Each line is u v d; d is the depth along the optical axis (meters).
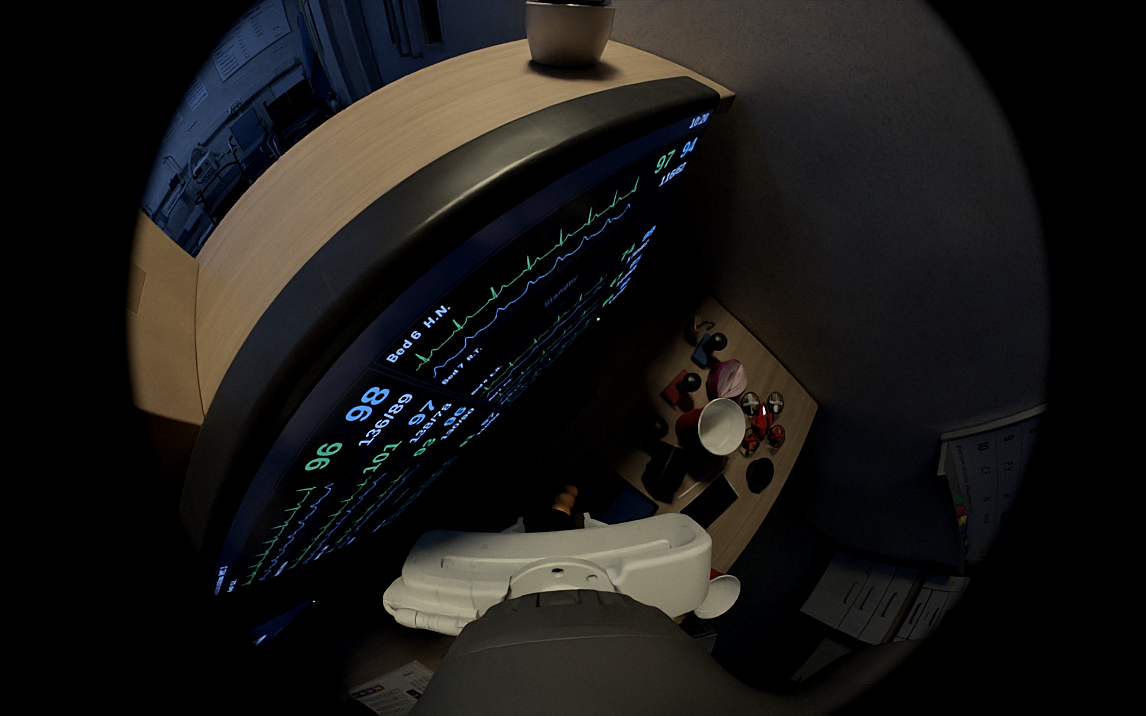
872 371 0.312
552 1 0.124
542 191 0.085
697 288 0.527
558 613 0.052
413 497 0.232
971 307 0.114
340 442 0.073
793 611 0.725
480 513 0.331
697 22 0.181
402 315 0.070
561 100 0.153
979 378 0.114
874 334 0.281
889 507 0.390
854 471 0.471
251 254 0.081
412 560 0.097
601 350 0.455
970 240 0.091
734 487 0.388
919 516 0.276
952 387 0.168
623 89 0.105
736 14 0.146
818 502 0.729
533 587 0.096
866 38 0.070
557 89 0.161
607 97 0.098
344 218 0.097
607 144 0.093
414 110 0.139
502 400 0.260
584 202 0.114
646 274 0.522
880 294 0.243
